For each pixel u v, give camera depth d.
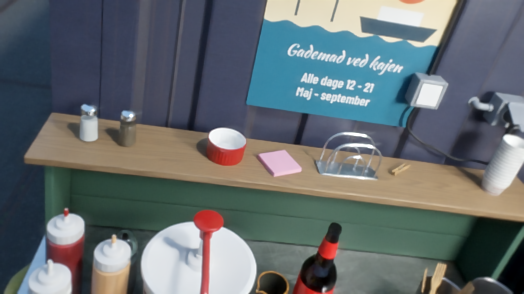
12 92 3.443
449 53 1.134
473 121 1.261
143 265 0.936
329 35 1.083
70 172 1.170
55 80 1.090
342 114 1.194
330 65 1.122
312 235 1.344
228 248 1.021
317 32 1.078
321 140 1.234
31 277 0.838
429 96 1.135
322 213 1.305
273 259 1.291
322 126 1.212
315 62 1.115
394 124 1.222
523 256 1.541
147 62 1.107
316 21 1.064
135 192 1.219
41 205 2.561
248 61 1.105
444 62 1.145
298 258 1.314
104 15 1.027
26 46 4.096
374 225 1.349
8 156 2.846
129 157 1.023
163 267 0.943
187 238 1.021
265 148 1.164
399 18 1.076
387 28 1.086
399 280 1.324
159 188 1.218
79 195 1.212
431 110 1.212
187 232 1.037
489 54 1.144
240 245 1.035
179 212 1.264
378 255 1.392
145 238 1.263
